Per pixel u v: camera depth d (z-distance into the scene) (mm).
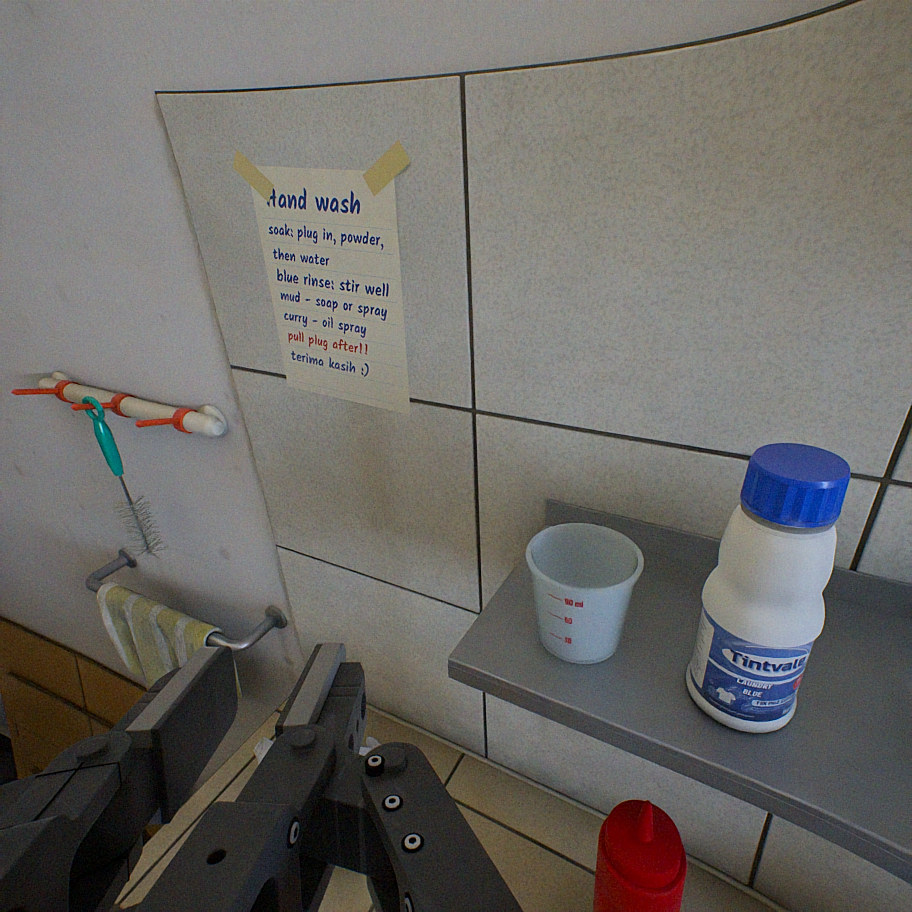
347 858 110
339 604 633
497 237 365
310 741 114
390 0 343
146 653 770
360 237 410
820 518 233
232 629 794
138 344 603
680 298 331
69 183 540
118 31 443
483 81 330
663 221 318
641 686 313
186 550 754
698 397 351
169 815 128
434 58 345
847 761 275
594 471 407
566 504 429
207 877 83
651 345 350
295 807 97
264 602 722
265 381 526
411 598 570
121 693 1075
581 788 576
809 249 294
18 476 886
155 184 492
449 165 360
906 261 281
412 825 96
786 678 268
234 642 678
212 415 588
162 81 443
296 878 99
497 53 328
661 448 376
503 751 610
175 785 130
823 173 280
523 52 322
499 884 86
